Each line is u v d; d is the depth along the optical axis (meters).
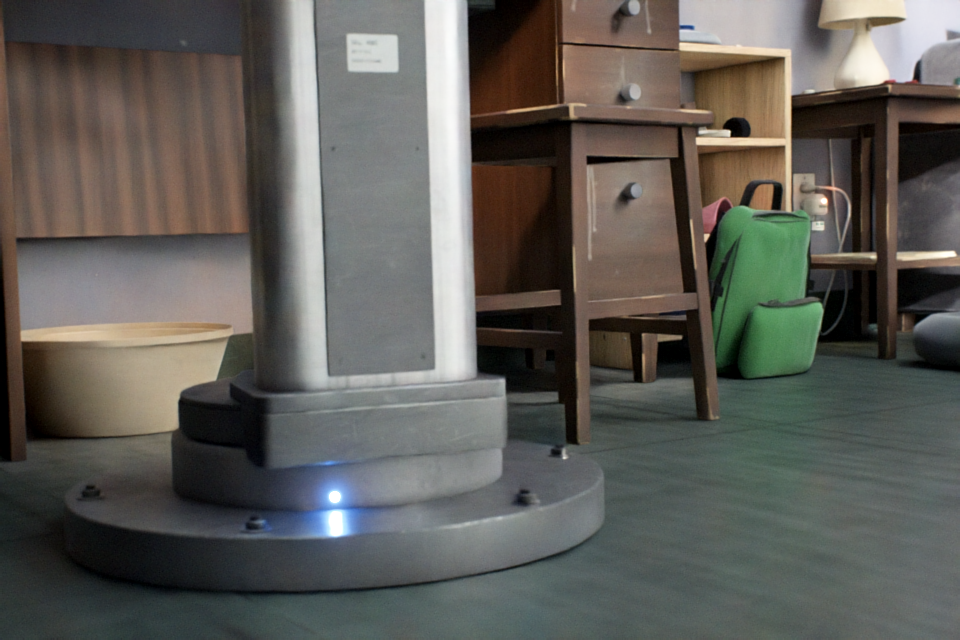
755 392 2.277
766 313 2.424
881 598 1.037
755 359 2.439
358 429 1.166
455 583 1.105
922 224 3.254
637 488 1.479
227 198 2.376
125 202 2.274
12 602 1.093
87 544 1.188
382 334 1.184
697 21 3.087
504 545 1.141
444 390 1.192
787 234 2.489
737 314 2.467
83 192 2.234
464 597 1.063
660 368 2.689
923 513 1.327
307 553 1.086
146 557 1.129
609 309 1.824
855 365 2.653
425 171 1.189
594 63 2.286
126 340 1.912
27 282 2.269
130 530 1.138
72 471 1.693
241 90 2.383
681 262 1.967
